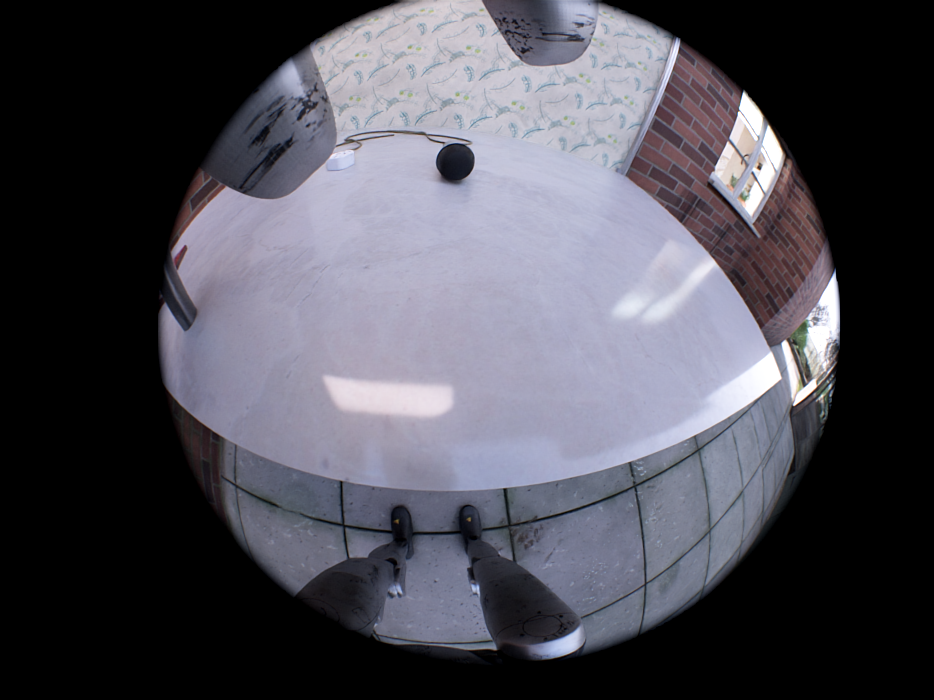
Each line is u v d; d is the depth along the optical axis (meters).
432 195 0.213
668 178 0.812
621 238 0.254
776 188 0.638
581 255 0.199
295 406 0.077
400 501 0.607
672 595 0.320
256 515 0.319
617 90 0.427
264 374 0.079
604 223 0.269
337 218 0.163
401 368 0.103
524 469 0.088
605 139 0.595
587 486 0.760
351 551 0.429
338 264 0.132
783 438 1.074
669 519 0.666
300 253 0.131
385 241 0.155
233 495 0.297
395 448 0.082
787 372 2.084
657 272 0.228
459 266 0.153
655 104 0.426
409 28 0.214
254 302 0.098
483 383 0.109
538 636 0.066
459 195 0.223
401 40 0.252
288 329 0.097
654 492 0.758
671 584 0.389
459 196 0.221
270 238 0.133
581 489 0.750
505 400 0.106
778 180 0.569
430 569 0.471
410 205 0.193
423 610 0.337
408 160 0.281
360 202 0.184
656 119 0.567
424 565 0.477
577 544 0.602
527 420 0.102
